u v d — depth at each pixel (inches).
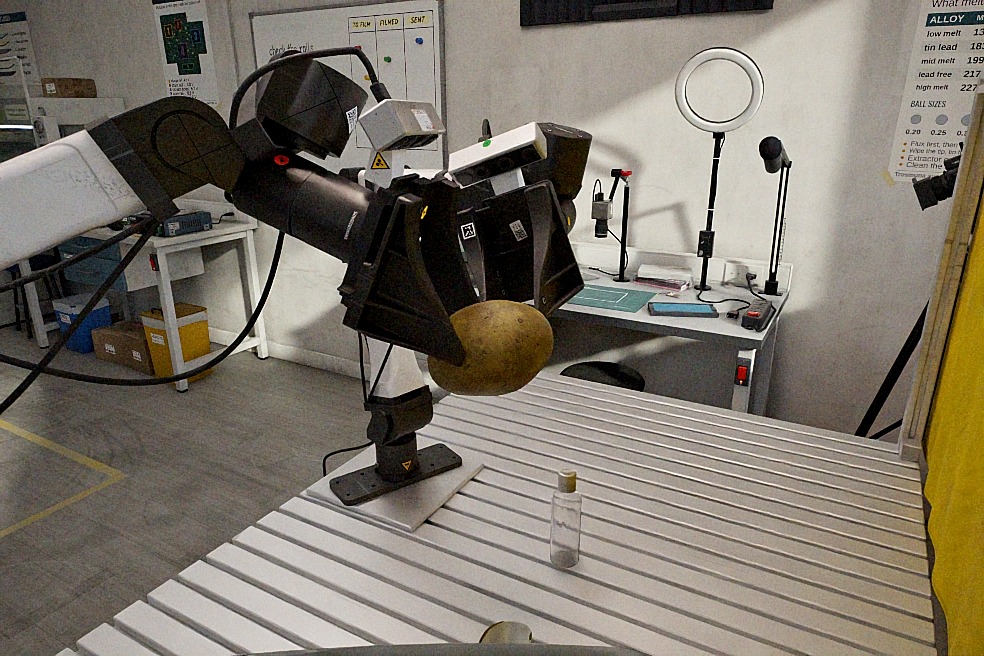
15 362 16.20
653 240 97.23
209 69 132.87
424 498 37.37
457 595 30.49
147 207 16.47
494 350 18.11
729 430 45.91
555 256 23.06
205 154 16.74
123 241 123.04
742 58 74.62
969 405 31.20
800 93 82.41
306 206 18.19
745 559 32.83
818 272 87.29
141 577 78.69
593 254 99.69
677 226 94.87
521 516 36.35
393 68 110.31
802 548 33.63
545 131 24.61
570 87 96.86
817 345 89.98
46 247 16.30
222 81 132.07
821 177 83.92
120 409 122.68
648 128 92.94
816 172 84.04
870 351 86.89
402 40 107.91
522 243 23.47
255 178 18.28
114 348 143.20
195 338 133.43
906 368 85.34
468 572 31.99
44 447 109.01
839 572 32.20
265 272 142.08
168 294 123.43
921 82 76.01
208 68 132.93
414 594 31.07
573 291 22.72
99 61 149.68
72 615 72.83
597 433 45.56
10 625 71.45
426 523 35.77
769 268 87.62
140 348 136.62
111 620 72.09
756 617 29.10
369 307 17.93
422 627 28.94
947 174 60.80
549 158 24.85
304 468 102.35
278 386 132.55
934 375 40.84
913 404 41.90
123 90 148.38
